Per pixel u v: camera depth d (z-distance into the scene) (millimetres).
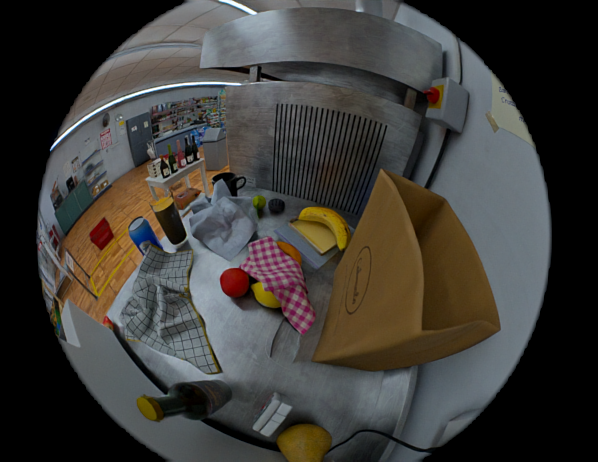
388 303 99
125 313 189
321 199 582
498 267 82
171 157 1148
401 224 122
